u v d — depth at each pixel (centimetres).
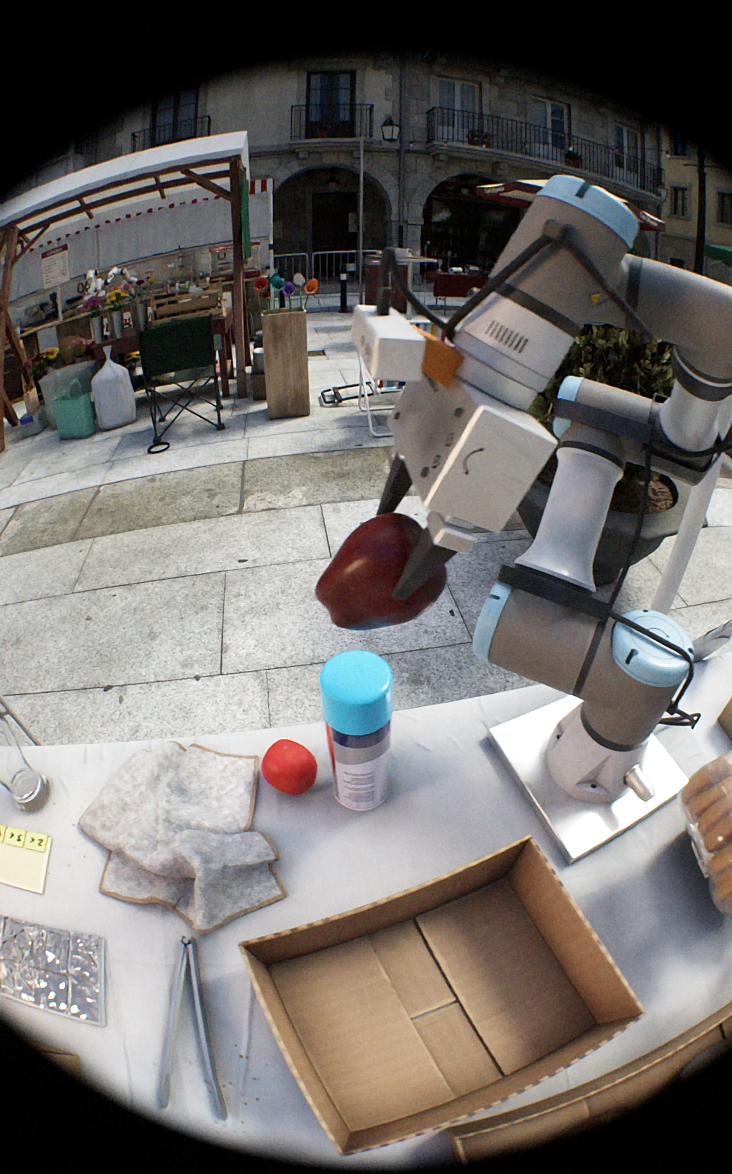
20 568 217.7
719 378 28.8
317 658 177.2
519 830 53.0
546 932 41.4
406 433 32.4
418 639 184.6
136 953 39.5
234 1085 29.3
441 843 52.2
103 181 232.3
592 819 51.6
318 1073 31.1
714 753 71.6
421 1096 29.2
